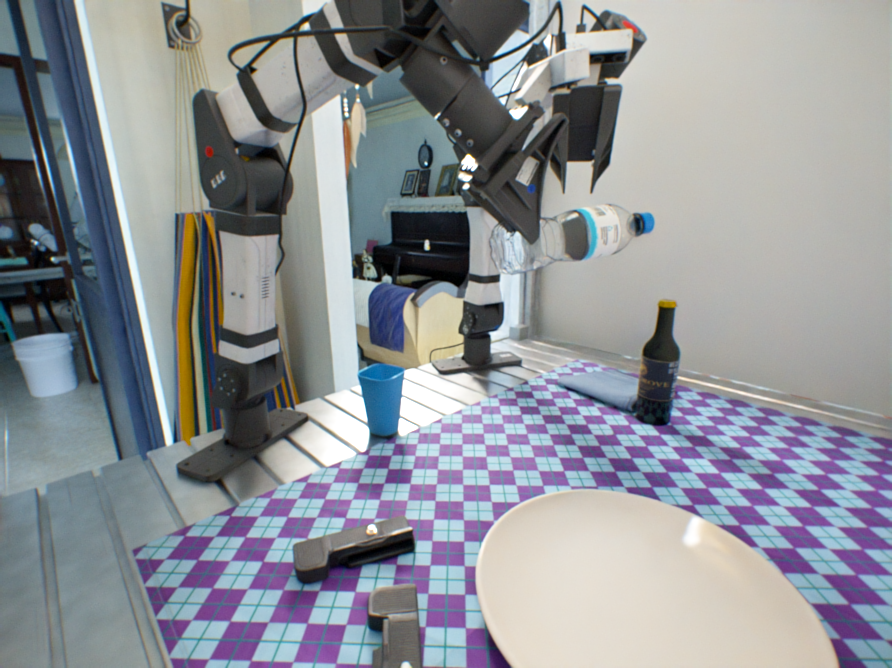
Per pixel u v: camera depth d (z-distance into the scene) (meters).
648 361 0.693
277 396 1.371
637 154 0.941
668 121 0.886
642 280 0.986
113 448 2.358
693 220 0.888
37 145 2.817
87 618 0.389
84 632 0.376
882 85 0.666
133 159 1.131
